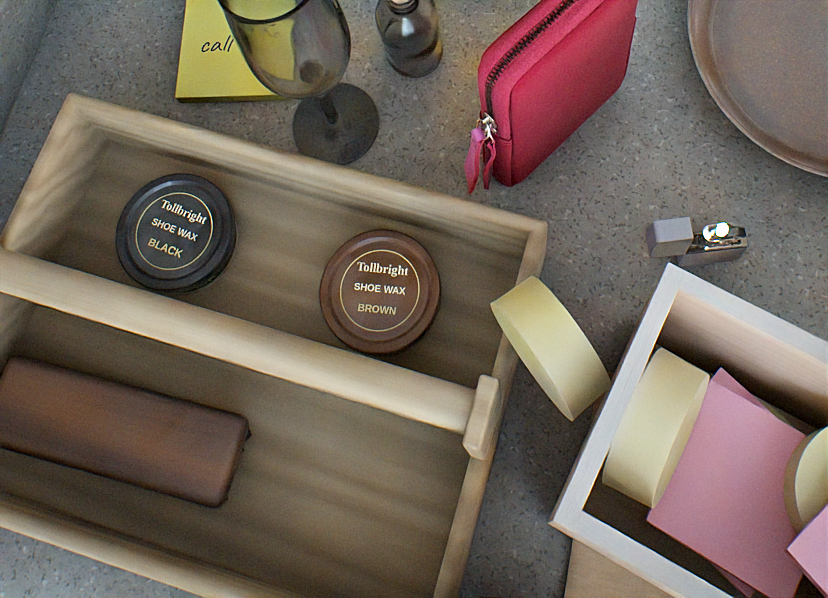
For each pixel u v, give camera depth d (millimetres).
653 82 721
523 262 603
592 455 477
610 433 481
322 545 599
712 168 693
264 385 638
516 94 544
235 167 674
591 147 703
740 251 645
